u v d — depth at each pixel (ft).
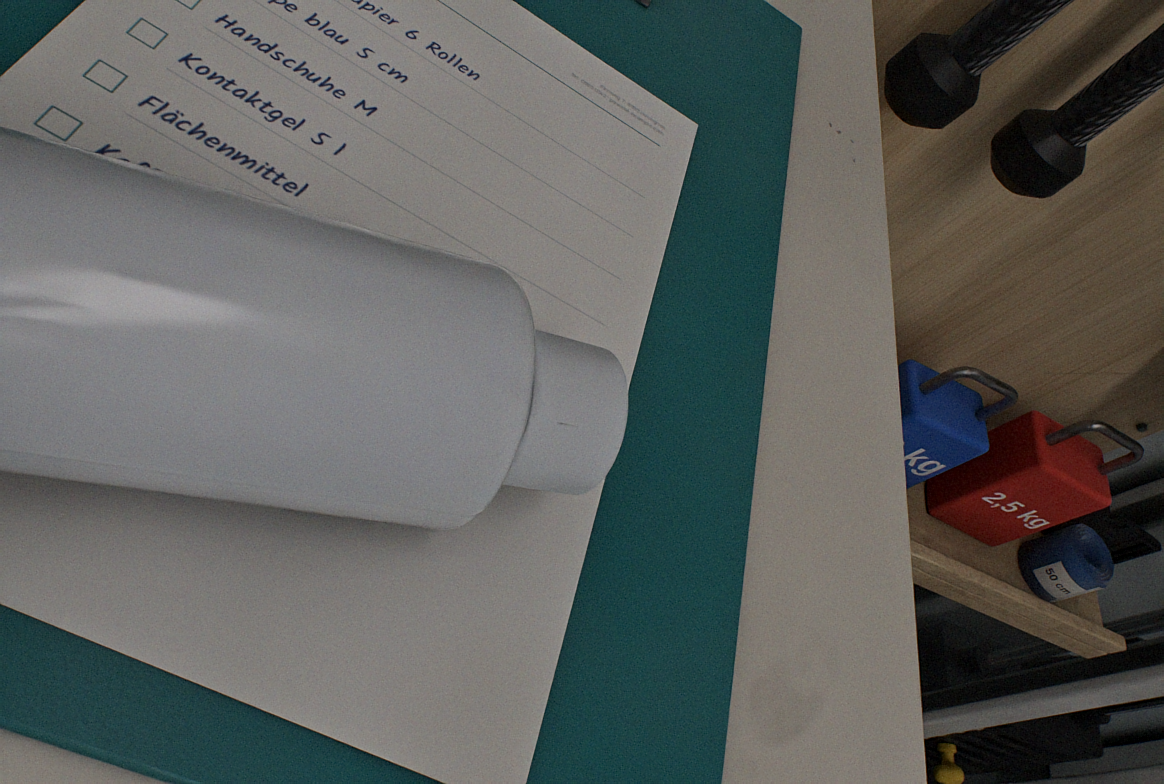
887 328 0.972
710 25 1.056
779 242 0.930
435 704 0.538
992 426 2.657
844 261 0.989
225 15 0.698
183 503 0.520
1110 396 2.470
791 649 0.708
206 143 0.638
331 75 0.725
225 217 0.432
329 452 0.445
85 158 0.420
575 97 0.866
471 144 0.769
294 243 0.443
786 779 0.652
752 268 0.886
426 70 0.782
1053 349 2.352
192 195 0.434
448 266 0.491
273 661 0.505
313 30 0.737
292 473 0.448
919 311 2.315
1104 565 2.327
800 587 0.742
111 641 0.471
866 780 0.686
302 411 0.430
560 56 0.883
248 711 0.490
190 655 0.486
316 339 0.429
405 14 0.801
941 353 2.435
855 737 0.700
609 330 0.748
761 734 0.658
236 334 0.412
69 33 0.622
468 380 0.463
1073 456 2.137
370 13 0.779
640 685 0.616
